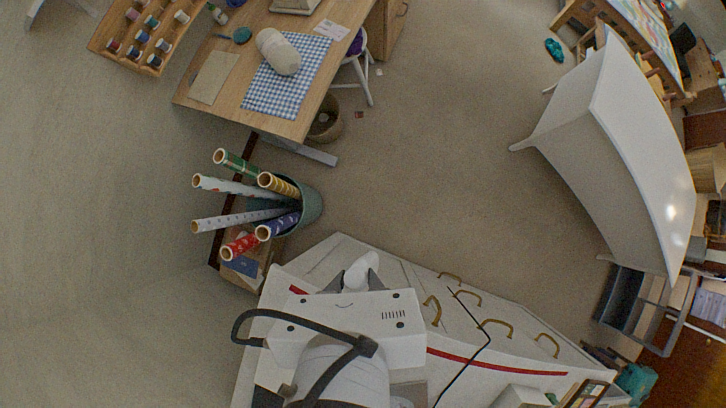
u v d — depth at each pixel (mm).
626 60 440
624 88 459
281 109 626
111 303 620
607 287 1120
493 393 431
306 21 615
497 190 1266
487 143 1265
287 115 624
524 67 1205
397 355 151
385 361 141
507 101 1237
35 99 179
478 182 1279
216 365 699
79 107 341
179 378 545
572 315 1195
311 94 618
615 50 449
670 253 425
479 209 1282
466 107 1273
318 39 609
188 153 920
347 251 977
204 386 576
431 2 1265
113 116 481
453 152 1293
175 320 795
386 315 173
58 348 267
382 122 1335
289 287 480
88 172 454
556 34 1138
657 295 1001
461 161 1288
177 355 633
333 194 1377
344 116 1359
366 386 105
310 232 1397
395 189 1337
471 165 1282
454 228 1303
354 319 174
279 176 1038
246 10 640
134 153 629
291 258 1415
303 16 615
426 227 1321
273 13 627
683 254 394
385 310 180
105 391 303
